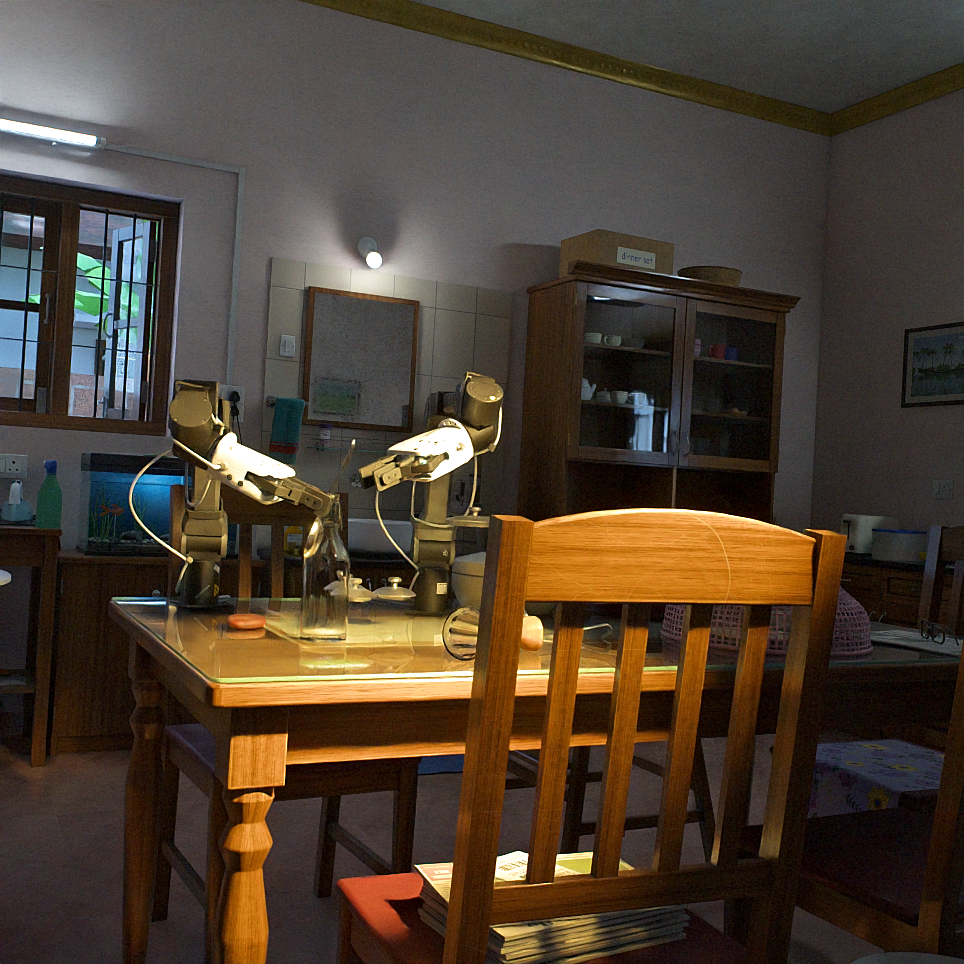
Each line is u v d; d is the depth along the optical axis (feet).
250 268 14.632
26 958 7.313
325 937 7.916
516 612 3.607
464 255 16.037
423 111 15.721
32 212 13.755
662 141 17.577
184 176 14.234
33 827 9.971
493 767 3.654
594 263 15.155
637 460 15.727
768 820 4.231
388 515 15.520
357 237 15.296
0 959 7.277
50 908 8.163
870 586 15.730
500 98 16.270
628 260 15.843
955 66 16.524
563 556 3.668
